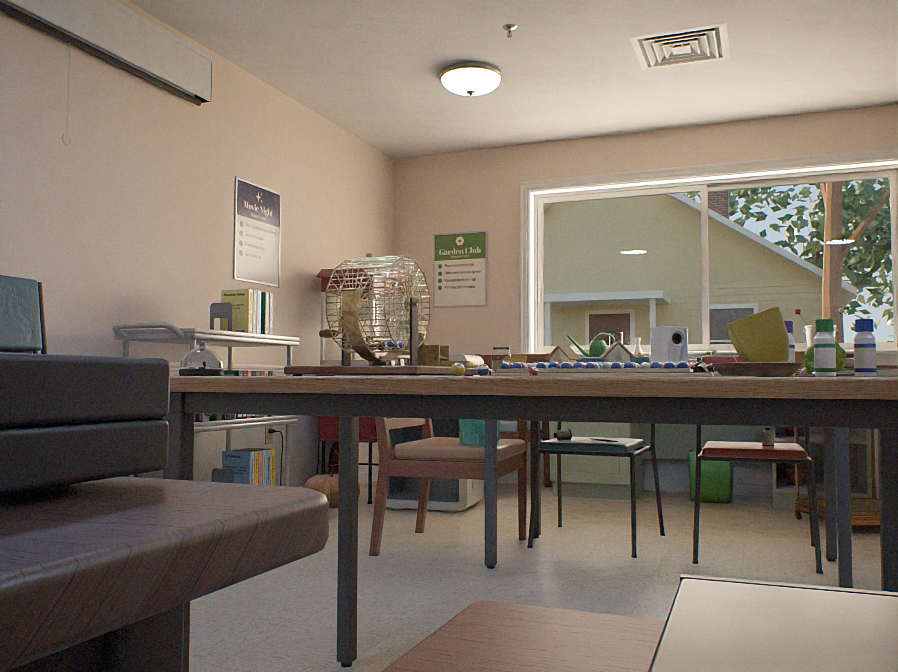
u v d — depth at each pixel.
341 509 2.063
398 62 4.309
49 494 0.380
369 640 2.254
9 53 3.044
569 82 4.590
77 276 3.327
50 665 0.310
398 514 4.357
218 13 3.738
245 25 3.864
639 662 0.327
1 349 2.608
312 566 3.141
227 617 2.466
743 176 5.310
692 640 0.201
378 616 2.482
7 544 0.265
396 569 3.097
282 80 4.574
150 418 0.421
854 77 4.500
